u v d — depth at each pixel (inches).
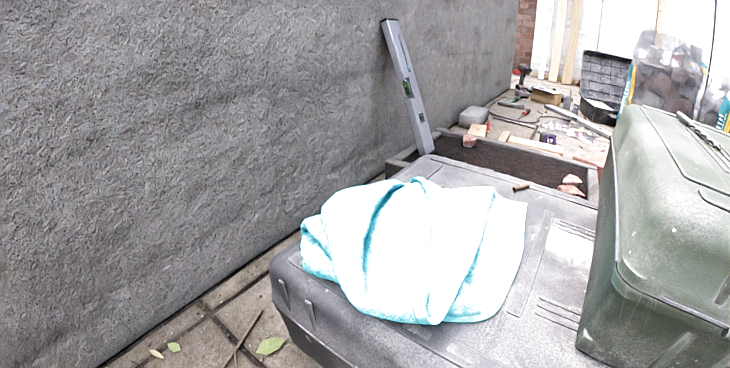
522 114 59.06
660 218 5.27
